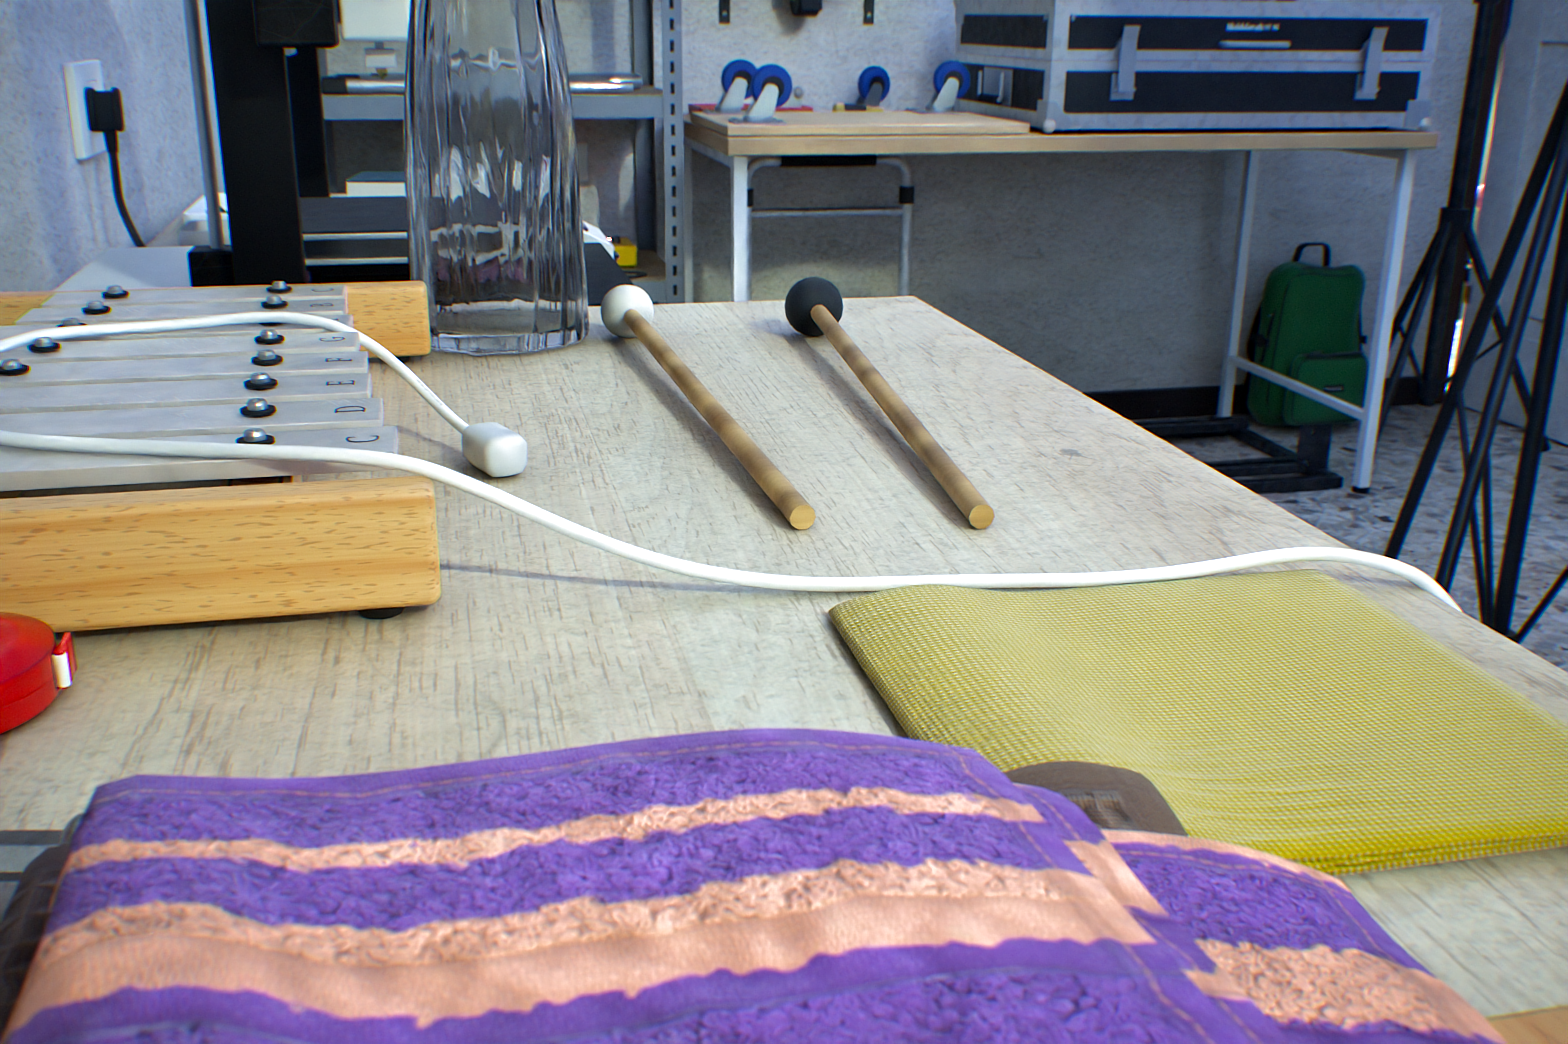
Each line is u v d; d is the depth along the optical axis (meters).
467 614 0.377
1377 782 0.287
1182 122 2.765
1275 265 3.663
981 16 2.994
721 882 0.186
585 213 3.247
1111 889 0.209
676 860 0.191
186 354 0.490
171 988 0.151
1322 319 3.547
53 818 0.280
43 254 1.146
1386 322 3.024
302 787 0.207
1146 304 3.618
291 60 1.134
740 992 0.166
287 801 0.203
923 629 0.350
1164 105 2.748
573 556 0.418
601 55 3.151
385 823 0.199
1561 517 3.002
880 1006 0.163
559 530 0.378
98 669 0.343
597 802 0.205
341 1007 0.159
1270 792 0.283
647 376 0.625
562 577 0.402
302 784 0.208
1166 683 0.332
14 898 0.208
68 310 0.557
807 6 3.090
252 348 0.498
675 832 0.198
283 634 0.364
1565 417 3.489
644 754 0.218
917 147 2.653
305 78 1.140
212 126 2.105
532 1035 0.158
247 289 0.602
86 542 0.349
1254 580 0.393
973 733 0.300
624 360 0.653
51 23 1.218
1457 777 0.289
